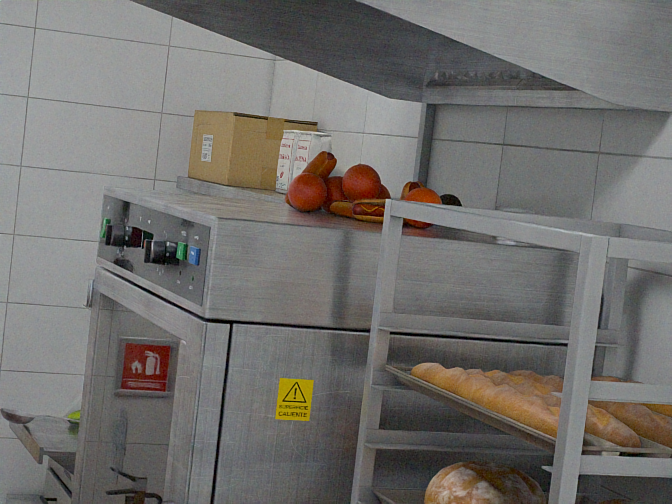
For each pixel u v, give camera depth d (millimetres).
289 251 2579
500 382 2362
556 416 2072
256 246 2558
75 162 4603
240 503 2594
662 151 2745
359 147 4081
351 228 2653
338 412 2639
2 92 4508
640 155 2813
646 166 2790
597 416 2130
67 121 4583
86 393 3296
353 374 2642
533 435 2052
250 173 4263
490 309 2721
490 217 2181
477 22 2570
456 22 2556
